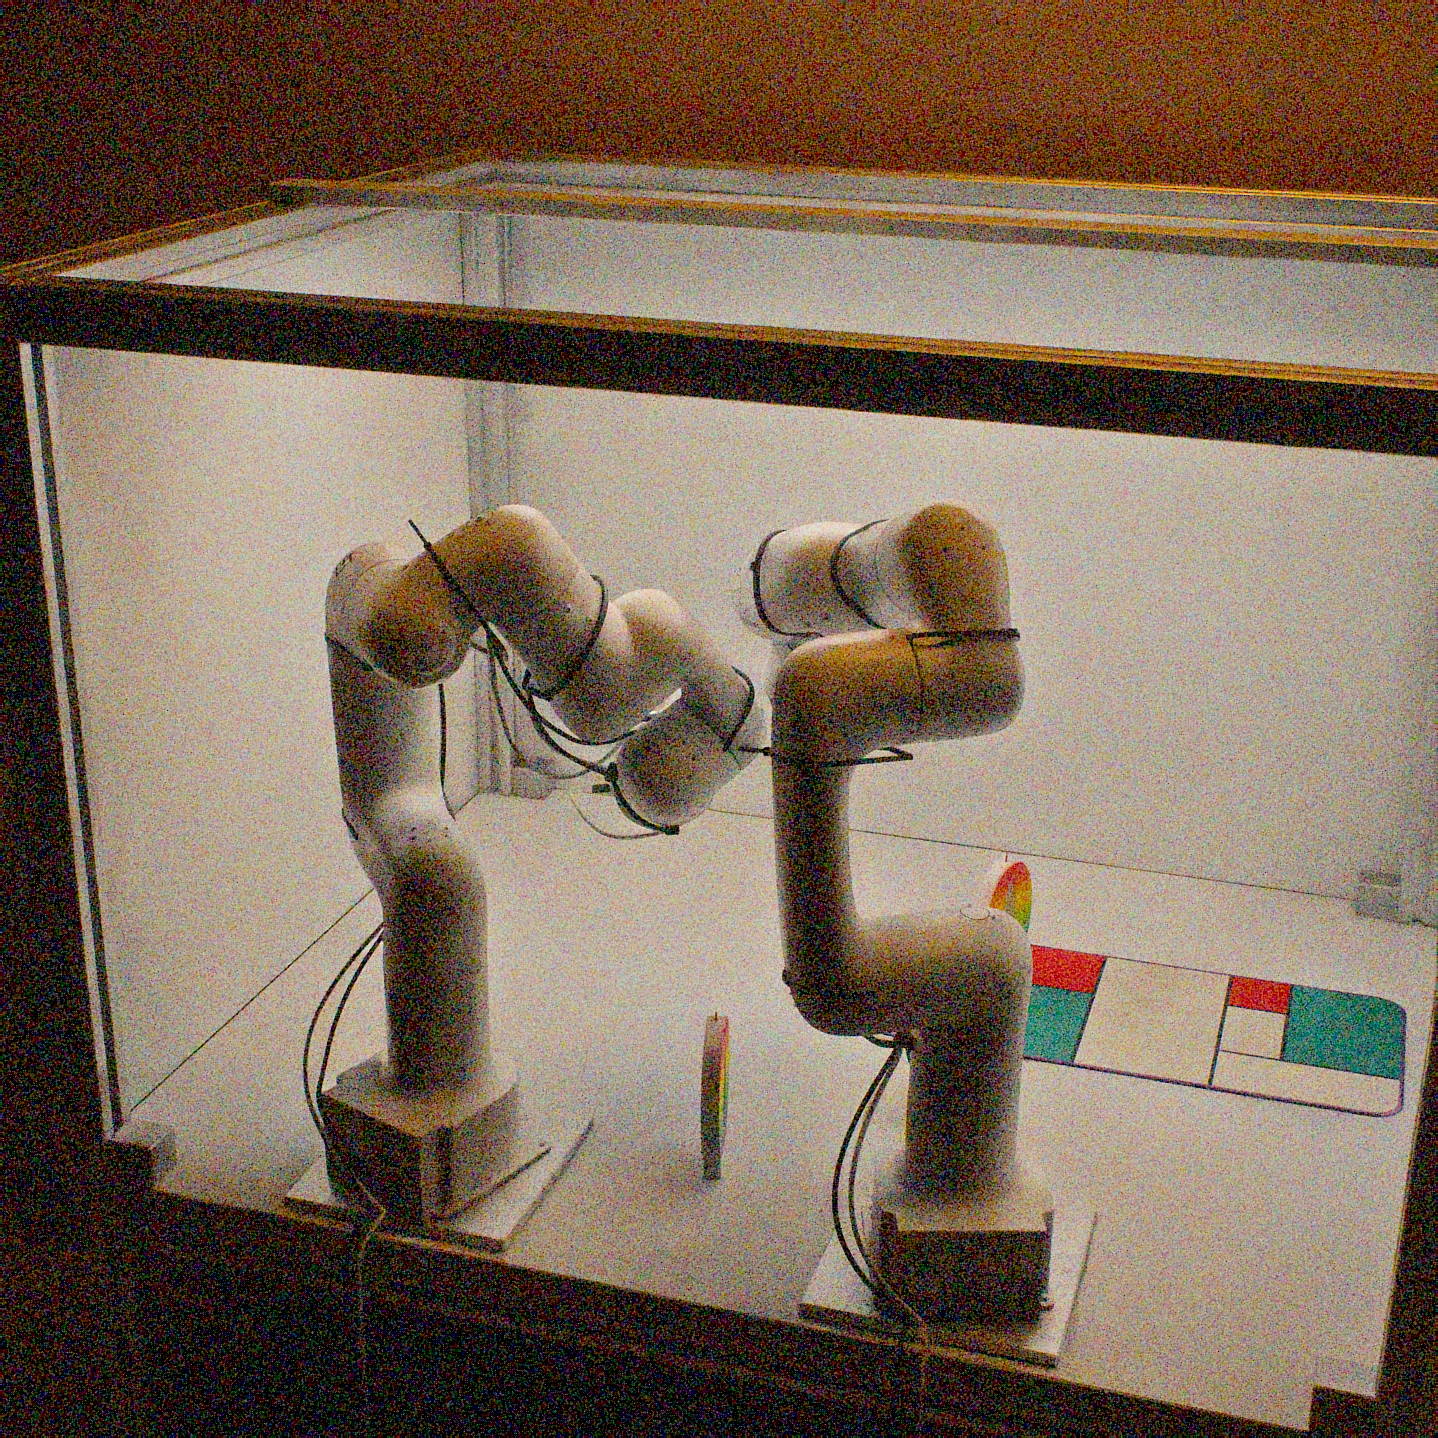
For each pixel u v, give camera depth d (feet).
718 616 7.480
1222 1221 5.371
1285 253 5.134
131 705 5.563
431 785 5.507
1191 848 7.229
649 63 7.150
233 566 5.979
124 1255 5.609
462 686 7.625
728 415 7.212
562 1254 5.212
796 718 4.599
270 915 6.441
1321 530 6.727
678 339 4.223
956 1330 4.899
